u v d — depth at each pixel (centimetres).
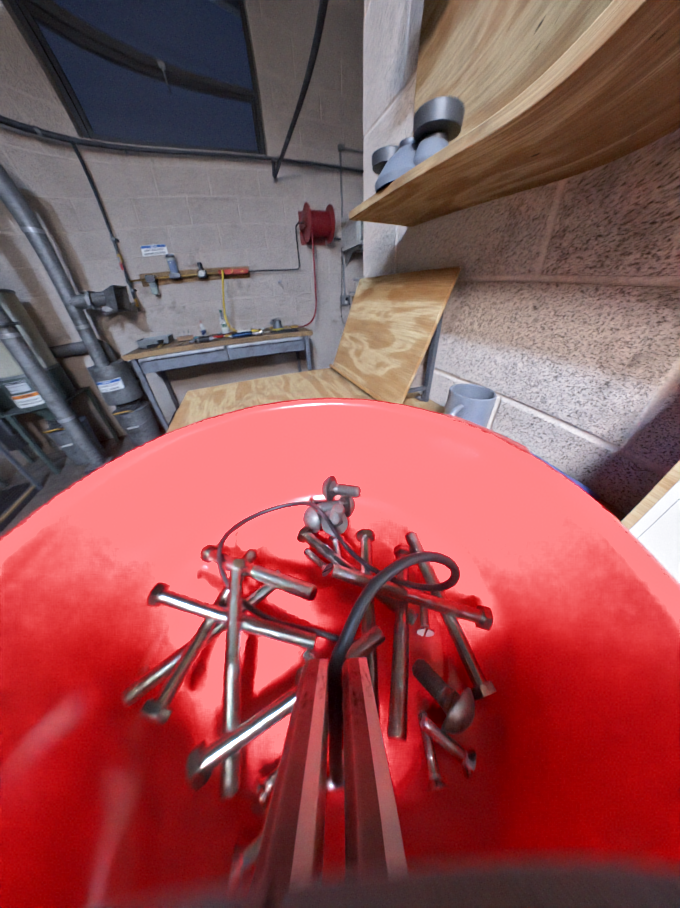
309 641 17.2
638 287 21.7
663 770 6.9
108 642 14.7
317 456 29.1
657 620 8.2
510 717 13.0
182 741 13.0
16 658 10.1
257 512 28.9
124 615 16.5
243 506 27.8
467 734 13.2
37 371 124.9
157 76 124.6
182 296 191.4
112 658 14.5
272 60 133.0
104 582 15.6
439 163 23.7
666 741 7.0
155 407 181.1
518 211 30.3
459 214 39.1
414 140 29.5
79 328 145.1
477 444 19.7
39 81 110.4
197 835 10.3
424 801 11.0
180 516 22.2
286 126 154.5
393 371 55.3
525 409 38.9
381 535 26.8
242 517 27.9
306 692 6.0
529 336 34.9
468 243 39.5
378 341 61.8
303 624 19.2
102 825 10.1
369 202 37.6
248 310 218.9
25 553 11.6
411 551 23.2
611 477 28.9
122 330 185.0
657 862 6.7
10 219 126.1
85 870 9.4
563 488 14.0
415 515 27.3
